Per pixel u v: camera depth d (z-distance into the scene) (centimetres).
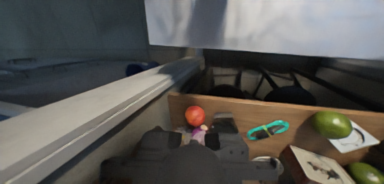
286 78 82.5
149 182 10.9
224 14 26.9
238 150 11.5
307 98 58.8
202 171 6.8
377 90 50.5
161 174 7.6
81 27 129.1
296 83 76.4
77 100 28.2
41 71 80.9
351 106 60.4
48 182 16.9
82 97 29.7
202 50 105.2
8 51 182.0
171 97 43.0
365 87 55.0
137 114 32.9
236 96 68.3
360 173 31.2
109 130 24.2
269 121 36.8
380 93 49.5
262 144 41.0
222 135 12.9
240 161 11.5
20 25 152.4
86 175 21.6
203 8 27.5
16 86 52.6
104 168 10.2
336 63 71.0
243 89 110.0
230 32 28.0
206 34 29.5
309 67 89.8
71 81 68.4
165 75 48.1
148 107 37.3
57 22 134.9
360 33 22.5
